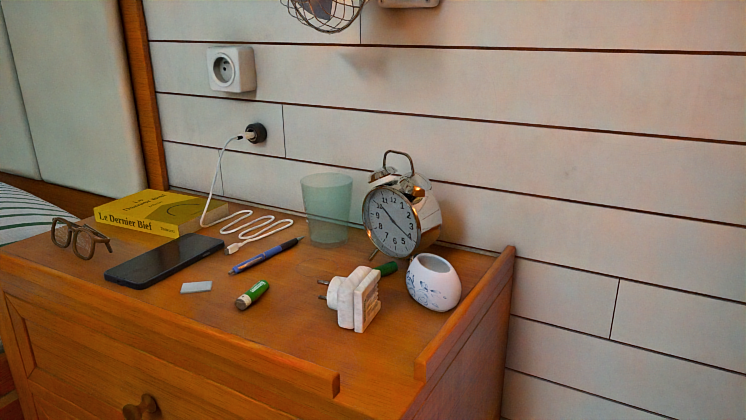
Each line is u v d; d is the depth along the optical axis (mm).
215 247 736
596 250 652
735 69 529
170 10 879
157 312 549
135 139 973
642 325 652
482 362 643
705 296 609
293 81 800
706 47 536
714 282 597
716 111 548
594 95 600
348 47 736
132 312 569
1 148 1193
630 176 607
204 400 573
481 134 680
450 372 534
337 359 507
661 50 558
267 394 509
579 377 715
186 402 593
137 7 896
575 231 658
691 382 644
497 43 636
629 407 693
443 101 691
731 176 559
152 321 555
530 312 721
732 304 595
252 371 497
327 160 813
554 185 653
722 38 527
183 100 928
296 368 465
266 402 514
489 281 611
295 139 831
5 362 798
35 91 1059
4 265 687
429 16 667
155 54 928
